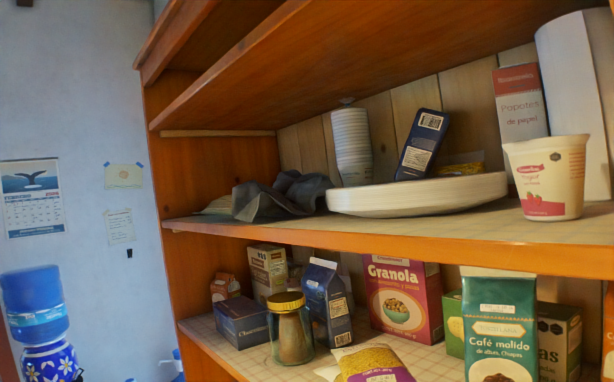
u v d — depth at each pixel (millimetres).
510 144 283
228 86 622
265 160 1133
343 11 387
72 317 1893
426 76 690
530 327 408
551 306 500
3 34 1748
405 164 607
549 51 382
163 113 809
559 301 542
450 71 653
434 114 584
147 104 937
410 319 687
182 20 647
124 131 2119
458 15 419
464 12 411
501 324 427
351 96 795
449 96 662
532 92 481
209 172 1026
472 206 409
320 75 617
